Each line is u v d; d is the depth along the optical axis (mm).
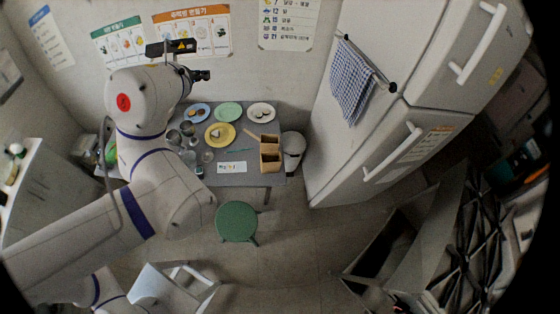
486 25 126
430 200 1224
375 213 1218
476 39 163
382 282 435
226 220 899
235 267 985
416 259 392
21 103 510
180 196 196
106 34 645
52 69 681
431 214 542
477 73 230
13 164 359
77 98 963
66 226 101
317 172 1095
